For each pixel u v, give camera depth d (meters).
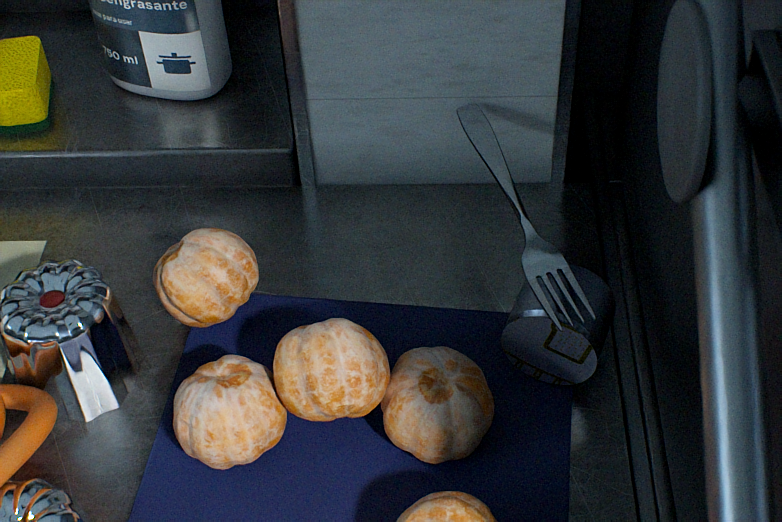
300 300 0.767
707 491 0.425
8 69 0.836
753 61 0.465
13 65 0.840
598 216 0.845
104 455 0.693
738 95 0.446
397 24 0.744
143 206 0.841
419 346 0.736
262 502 0.662
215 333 0.750
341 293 0.775
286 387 0.637
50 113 0.860
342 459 0.680
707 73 0.418
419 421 0.639
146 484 0.673
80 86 0.884
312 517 0.654
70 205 0.845
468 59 0.763
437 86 0.781
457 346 0.735
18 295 0.681
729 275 0.430
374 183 0.849
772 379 0.466
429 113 0.799
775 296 0.461
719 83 0.446
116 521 0.662
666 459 0.700
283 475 0.674
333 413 0.636
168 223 0.828
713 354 0.428
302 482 0.670
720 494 0.418
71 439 0.702
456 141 0.817
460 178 0.843
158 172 0.844
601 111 0.926
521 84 0.778
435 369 0.649
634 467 0.697
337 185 0.848
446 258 0.794
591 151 0.893
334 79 0.779
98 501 0.671
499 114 0.798
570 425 0.690
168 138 0.838
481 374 0.664
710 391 0.427
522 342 0.693
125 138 0.840
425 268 0.788
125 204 0.843
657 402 0.729
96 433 0.704
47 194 0.854
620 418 0.697
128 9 0.809
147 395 0.723
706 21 0.453
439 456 0.649
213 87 0.860
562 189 0.836
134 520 0.657
